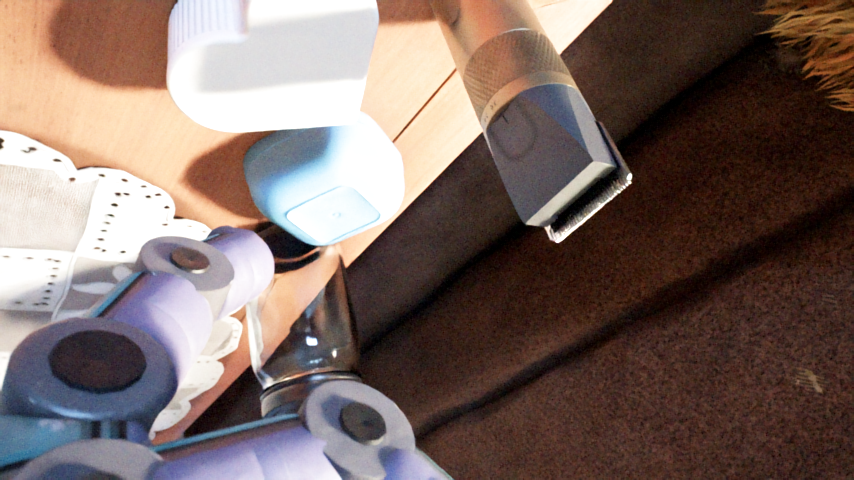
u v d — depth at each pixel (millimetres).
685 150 577
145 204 365
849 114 489
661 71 578
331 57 252
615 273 604
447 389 784
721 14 530
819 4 319
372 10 236
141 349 52
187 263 68
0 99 275
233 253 77
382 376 922
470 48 239
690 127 576
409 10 291
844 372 448
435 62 327
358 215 366
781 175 504
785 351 477
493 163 646
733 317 510
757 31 558
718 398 513
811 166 490
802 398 467
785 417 475
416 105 354
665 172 591
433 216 716
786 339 478
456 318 808
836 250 461
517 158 219
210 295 67
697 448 526
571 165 201
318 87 265
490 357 728
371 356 975
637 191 614
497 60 226
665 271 565
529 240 730
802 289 474
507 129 221
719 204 536
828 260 464
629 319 596
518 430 681
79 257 402
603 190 209
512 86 217
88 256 395
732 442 504
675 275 563
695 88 612
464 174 657
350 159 327
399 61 320
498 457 702
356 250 491
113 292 60
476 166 647
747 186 522
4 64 260
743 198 522
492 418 714
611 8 495
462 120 377
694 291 558
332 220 364
